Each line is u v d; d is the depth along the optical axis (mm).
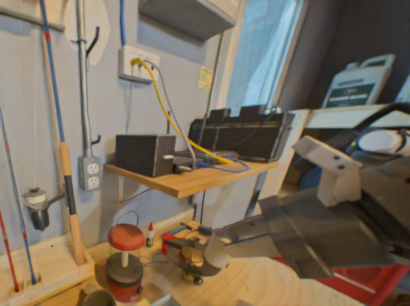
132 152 384
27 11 306
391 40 1050
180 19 458
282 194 1254
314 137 1354
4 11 298
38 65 353
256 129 479
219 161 452
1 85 331
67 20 356
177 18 454
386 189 133
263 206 222
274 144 460
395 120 797
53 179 443
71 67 387
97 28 323
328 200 161
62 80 385
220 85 701
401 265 881
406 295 1013
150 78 473
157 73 481
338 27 1204
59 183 456
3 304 341
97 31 326
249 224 237
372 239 135
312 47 1096
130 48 416
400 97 848
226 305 447
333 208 161
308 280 521
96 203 542
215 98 710
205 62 614
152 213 717
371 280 976
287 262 161
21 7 300
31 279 410
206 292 484
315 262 150
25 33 327
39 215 363
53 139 413
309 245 158
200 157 435
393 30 1040
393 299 1078
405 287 1143
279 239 172
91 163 435
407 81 831
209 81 656
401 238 134
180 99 603
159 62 509
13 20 312
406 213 124
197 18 454
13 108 352
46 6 318
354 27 1151
